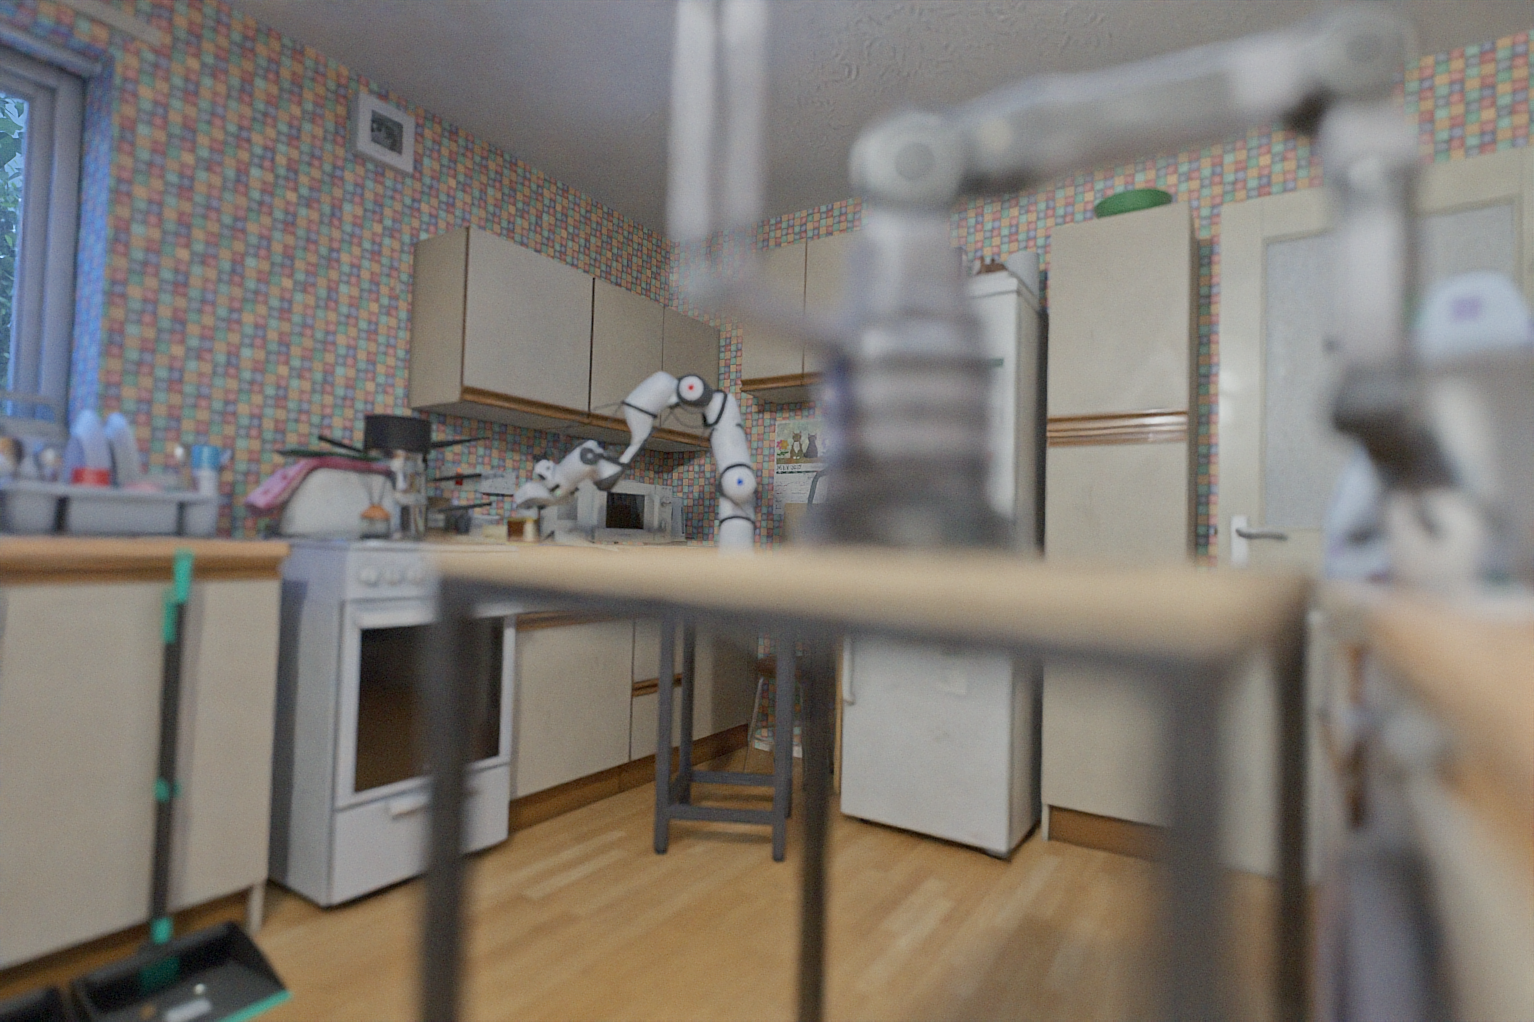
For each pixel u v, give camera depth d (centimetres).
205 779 163.5
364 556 185.5
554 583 53.5
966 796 227.8
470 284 248.2
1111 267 237.2
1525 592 71.7
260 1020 143.8
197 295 211.1
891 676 242.5
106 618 149.4
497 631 218.5
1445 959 51.3
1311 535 216.4
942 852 231.5
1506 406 76.1
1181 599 29.2
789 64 237.0
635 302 313.8
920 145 65.0
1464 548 79.7
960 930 184.8
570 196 324.6
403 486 231.9
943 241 64.2
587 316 291.3
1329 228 217.4
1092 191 274.5
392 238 258.3
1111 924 189.8
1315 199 219.2
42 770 141.6
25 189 200.4
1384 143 61.2
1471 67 219.4
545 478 236.1
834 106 259.1
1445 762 48.8
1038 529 250.3
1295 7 206.3
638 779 284.2
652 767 290.8
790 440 338.7
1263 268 226.1
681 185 320.2
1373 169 61.7
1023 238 287.2
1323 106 62.7
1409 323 60.7
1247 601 30.2
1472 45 219.5
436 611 62.8
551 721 243.4
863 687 247.7
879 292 64.9
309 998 150.9
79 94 206.3
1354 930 58.6
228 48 217.1
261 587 172.5
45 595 141.8
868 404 62.4
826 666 105.3
